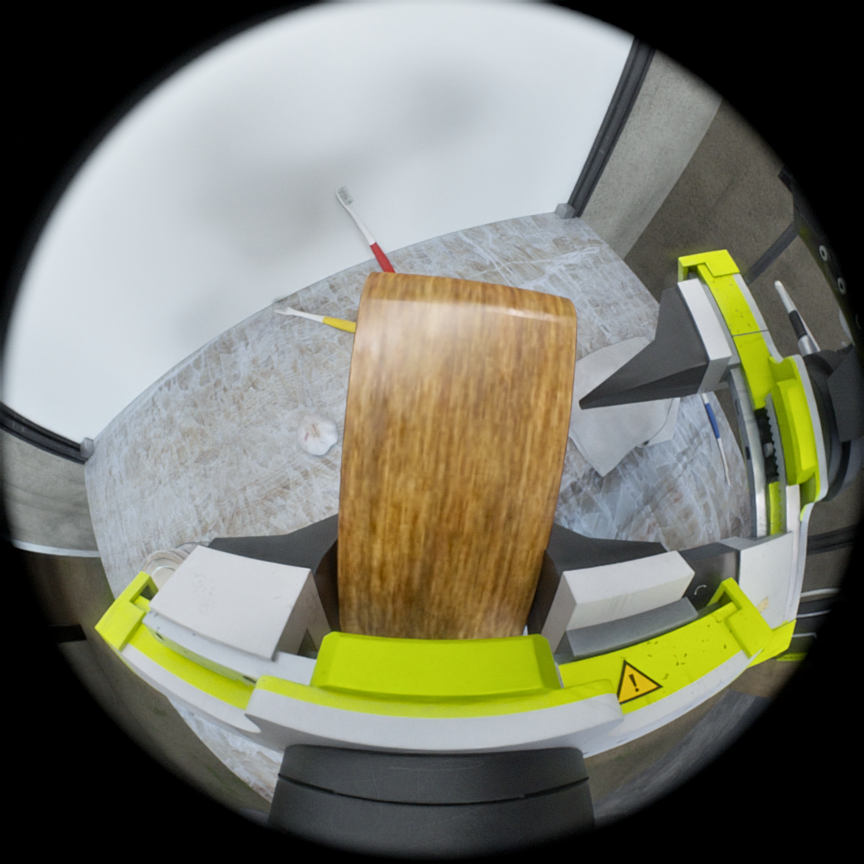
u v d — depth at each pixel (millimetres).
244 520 346
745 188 352
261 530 345
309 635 61
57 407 219
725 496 392
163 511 334
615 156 478
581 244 517
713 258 91
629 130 383
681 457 406
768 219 341
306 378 403
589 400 126
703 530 374
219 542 75
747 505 390
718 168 401
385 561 81
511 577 82
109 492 325
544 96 244
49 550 450
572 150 373
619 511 378
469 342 78
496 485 80
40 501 318
